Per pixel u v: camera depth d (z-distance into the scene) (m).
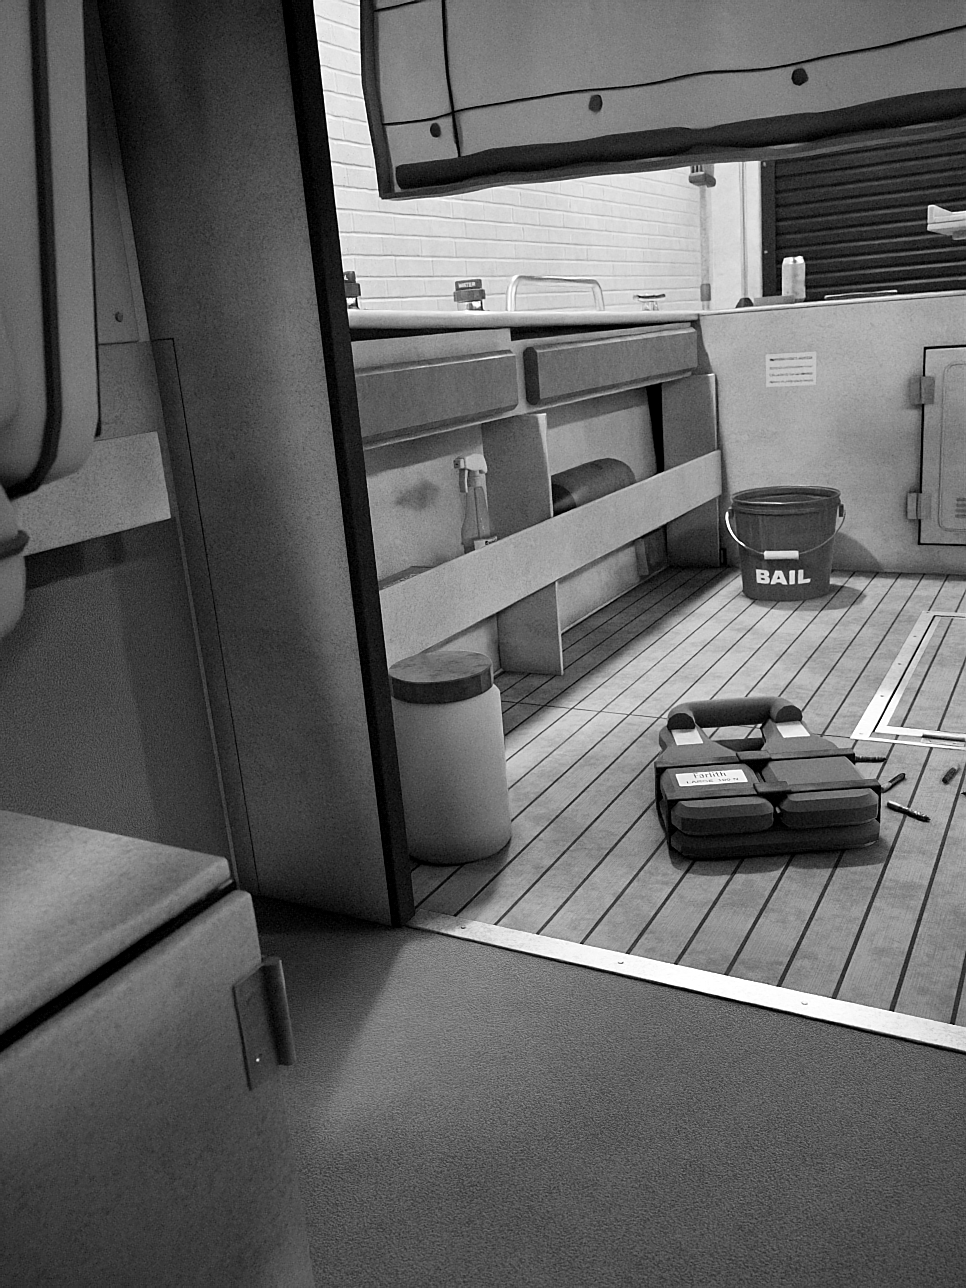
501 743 1.599
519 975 1.309
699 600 2.925
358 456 1.274
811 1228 0.914
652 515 2.755
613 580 3.015
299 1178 1.018
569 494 2.453
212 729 1.494
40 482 0.546
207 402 1.334
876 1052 1.122
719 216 8.382
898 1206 0.929
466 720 1.531
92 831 0.678
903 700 2.082
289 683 1.402
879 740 1.903
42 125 0.512
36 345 0.523
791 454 3.098
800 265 3.185
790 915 1.387
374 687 1.335
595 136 1.078
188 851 0.640
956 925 1.333
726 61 1.018
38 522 1.093
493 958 1.349
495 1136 1.051
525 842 1.644
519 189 5.691
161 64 1.225
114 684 1.332
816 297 8.147
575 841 1.634
